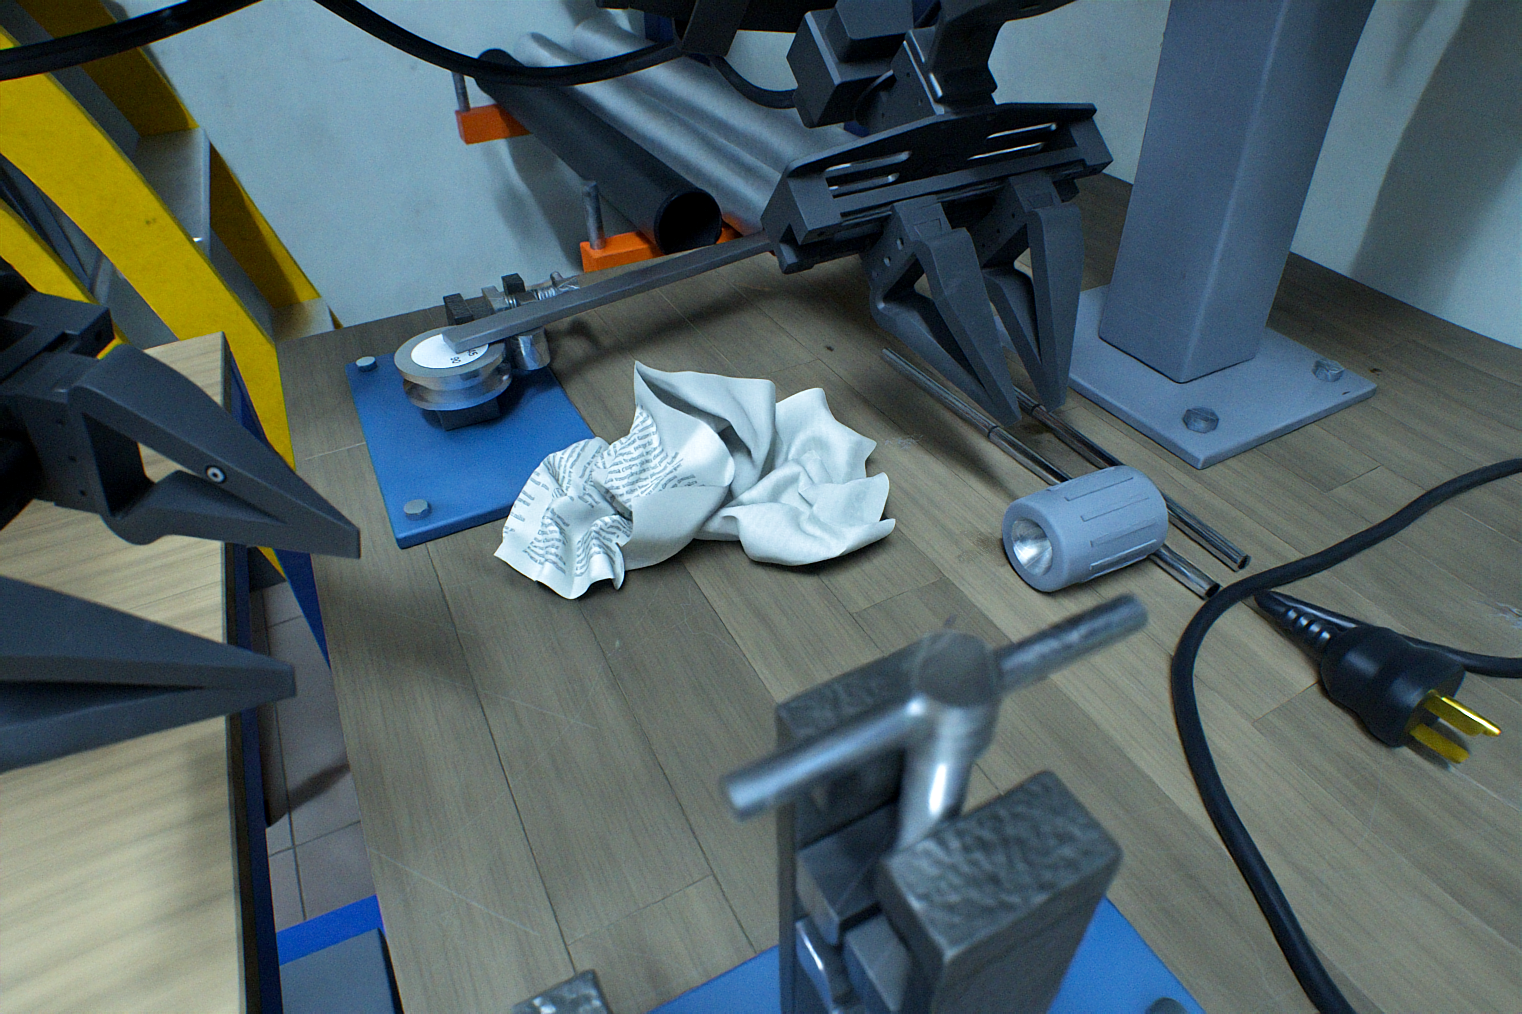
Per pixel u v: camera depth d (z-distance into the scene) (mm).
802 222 324
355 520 395
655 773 289
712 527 359
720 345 516
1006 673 126
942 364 358
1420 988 231
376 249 1441
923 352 360
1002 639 332
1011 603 347
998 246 372
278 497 222
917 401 464
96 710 181
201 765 341
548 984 237
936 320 360
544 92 1042
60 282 801
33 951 286
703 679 319
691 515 343
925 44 331
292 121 1278
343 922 1009
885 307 367
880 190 335
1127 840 267
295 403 474
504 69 393
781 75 1172
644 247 837
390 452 422
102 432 221
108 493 230
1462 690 307
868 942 150
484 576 365
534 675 323
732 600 351
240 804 336
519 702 313
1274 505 391
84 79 1139
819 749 115
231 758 345
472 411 436
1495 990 232
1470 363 488
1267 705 305
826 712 146
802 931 179
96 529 458
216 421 222
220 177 1210
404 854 268
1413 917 245
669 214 872
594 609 348
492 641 336
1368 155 550
